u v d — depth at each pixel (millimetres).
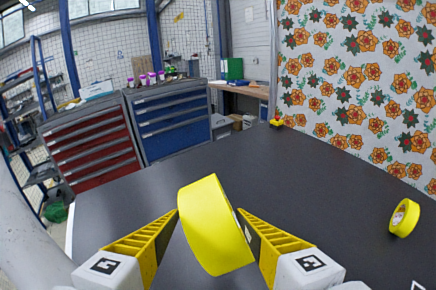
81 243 368
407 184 391
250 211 484
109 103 992
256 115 2280
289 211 460
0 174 93
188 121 1384
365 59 463
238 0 1676
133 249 65
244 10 1687
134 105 1104
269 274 63
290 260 52
